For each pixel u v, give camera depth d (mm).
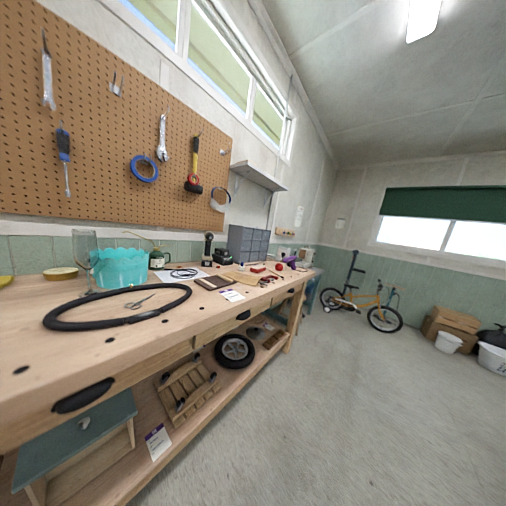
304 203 2204
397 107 1450
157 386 781
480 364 1662
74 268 593
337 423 956
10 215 486
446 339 1803
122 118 611
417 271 2310
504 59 904
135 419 663
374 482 713
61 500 427
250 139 1167
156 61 655
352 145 2178
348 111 1609
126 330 365
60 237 581
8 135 434
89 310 412
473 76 1053
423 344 1933
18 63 413
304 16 930
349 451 825
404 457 818
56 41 449
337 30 965
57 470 468
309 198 2295
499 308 1803
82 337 325
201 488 638
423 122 1559
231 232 1202
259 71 1115
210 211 1040
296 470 731
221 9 796
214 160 965
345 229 2951
